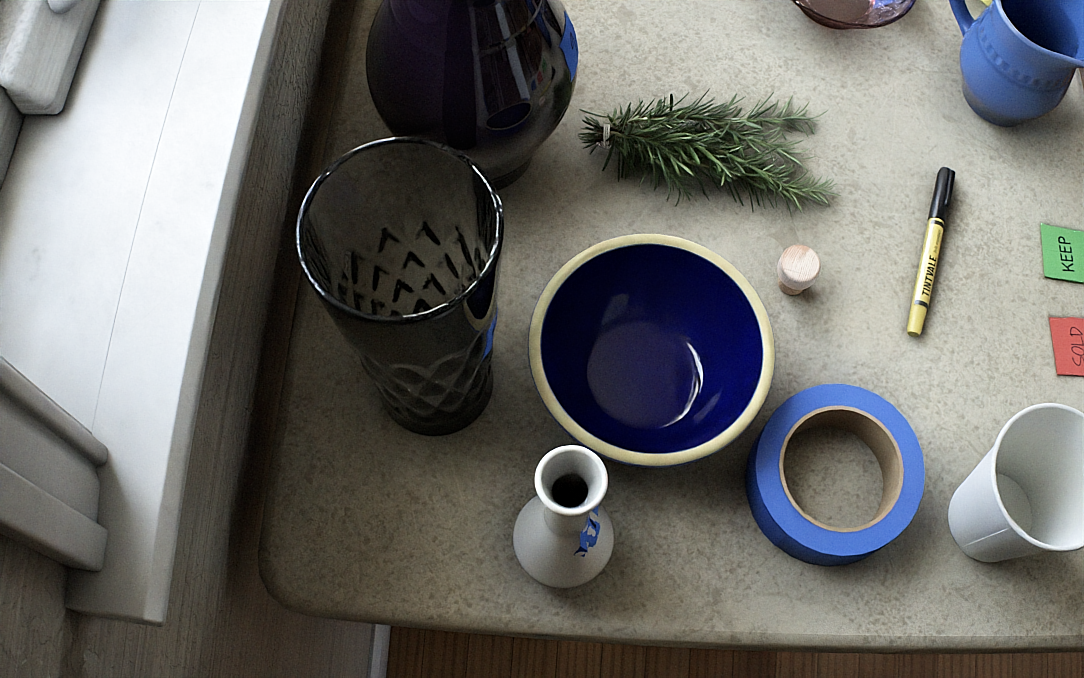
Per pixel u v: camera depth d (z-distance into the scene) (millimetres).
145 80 528
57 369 470
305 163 821
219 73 530
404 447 703
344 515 685
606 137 764
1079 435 613
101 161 511
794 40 827
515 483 695
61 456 410
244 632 728
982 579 674
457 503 690
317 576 671
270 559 674
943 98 811
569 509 509
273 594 670
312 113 827
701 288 698
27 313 480
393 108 653
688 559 679
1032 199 780
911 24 837
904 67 821
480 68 613
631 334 719
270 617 801
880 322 740
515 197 770
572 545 593
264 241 727
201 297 486
